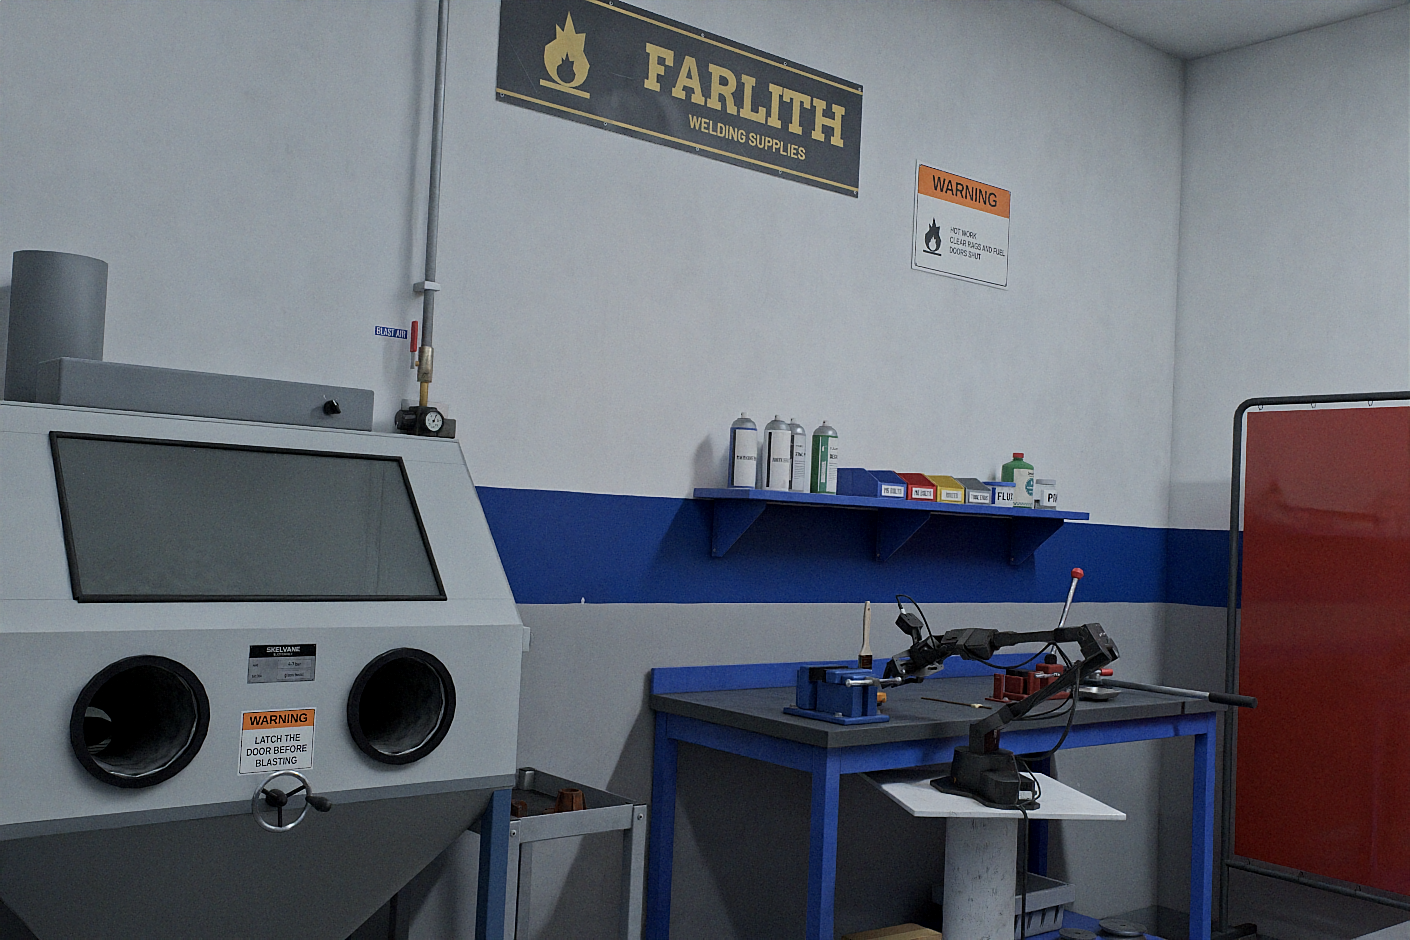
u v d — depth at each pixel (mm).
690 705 3012
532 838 2341
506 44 2890
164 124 2443
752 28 3340
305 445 2199
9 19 2284
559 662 2981
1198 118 4532
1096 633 2733
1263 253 4327
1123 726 3366
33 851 1755
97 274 2212
